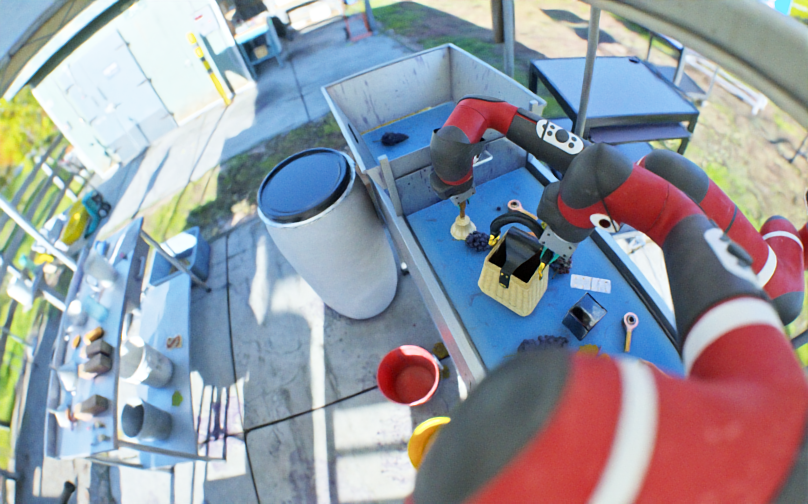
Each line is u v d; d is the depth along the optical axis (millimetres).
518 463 98
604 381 106
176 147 4208
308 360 1842
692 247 234
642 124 1107
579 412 98
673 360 635
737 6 120
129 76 3702
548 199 490
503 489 98
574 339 754
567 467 88
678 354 638
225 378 1856
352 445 1497
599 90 1153
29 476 1380
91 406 872
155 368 1508
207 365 1936
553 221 503
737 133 2134
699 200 397
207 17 3670
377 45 4652
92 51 3099
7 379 2166
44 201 5562
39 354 2346
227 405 1739
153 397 1552
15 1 477
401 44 4439
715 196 386
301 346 1906
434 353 1718
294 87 4293
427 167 985
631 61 1329
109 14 2923
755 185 1755
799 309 308
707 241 227
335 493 1348
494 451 104
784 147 1869
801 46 83
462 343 792
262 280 2281
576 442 91
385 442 1480
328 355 1839
